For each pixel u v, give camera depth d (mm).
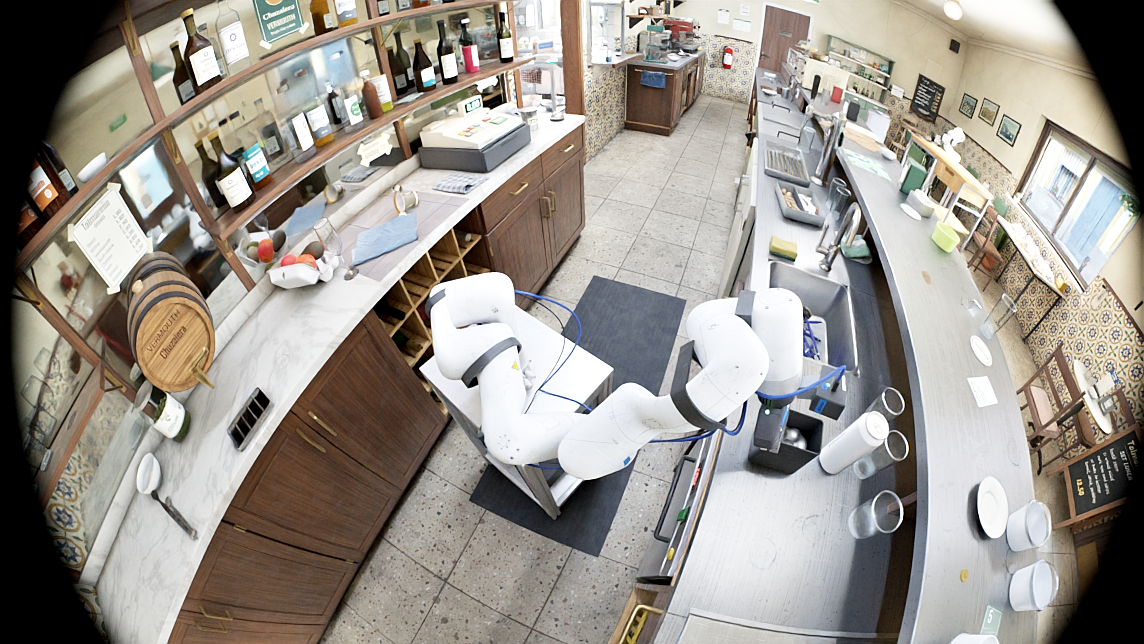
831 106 1904
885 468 553
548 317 2054
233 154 666
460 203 1221
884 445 586
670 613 445
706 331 402
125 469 399
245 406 669
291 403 726
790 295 395
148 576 277
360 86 1014
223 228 629
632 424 447
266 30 542
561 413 642
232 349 811
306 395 789
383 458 1165
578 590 1151
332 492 929
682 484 990
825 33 3587
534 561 1231
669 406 390
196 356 530
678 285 2196
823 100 1860
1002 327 1847
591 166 3298
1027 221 1698
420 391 1300
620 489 1422
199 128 509
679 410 382
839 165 1535
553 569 1209
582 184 2175
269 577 643
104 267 326
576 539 1287
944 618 208
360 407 1009
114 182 293
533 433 548
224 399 690
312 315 891
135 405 429
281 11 544
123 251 383
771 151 1498
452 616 1058
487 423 578
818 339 963
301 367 769
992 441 369
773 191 1263
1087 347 808
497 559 1232
